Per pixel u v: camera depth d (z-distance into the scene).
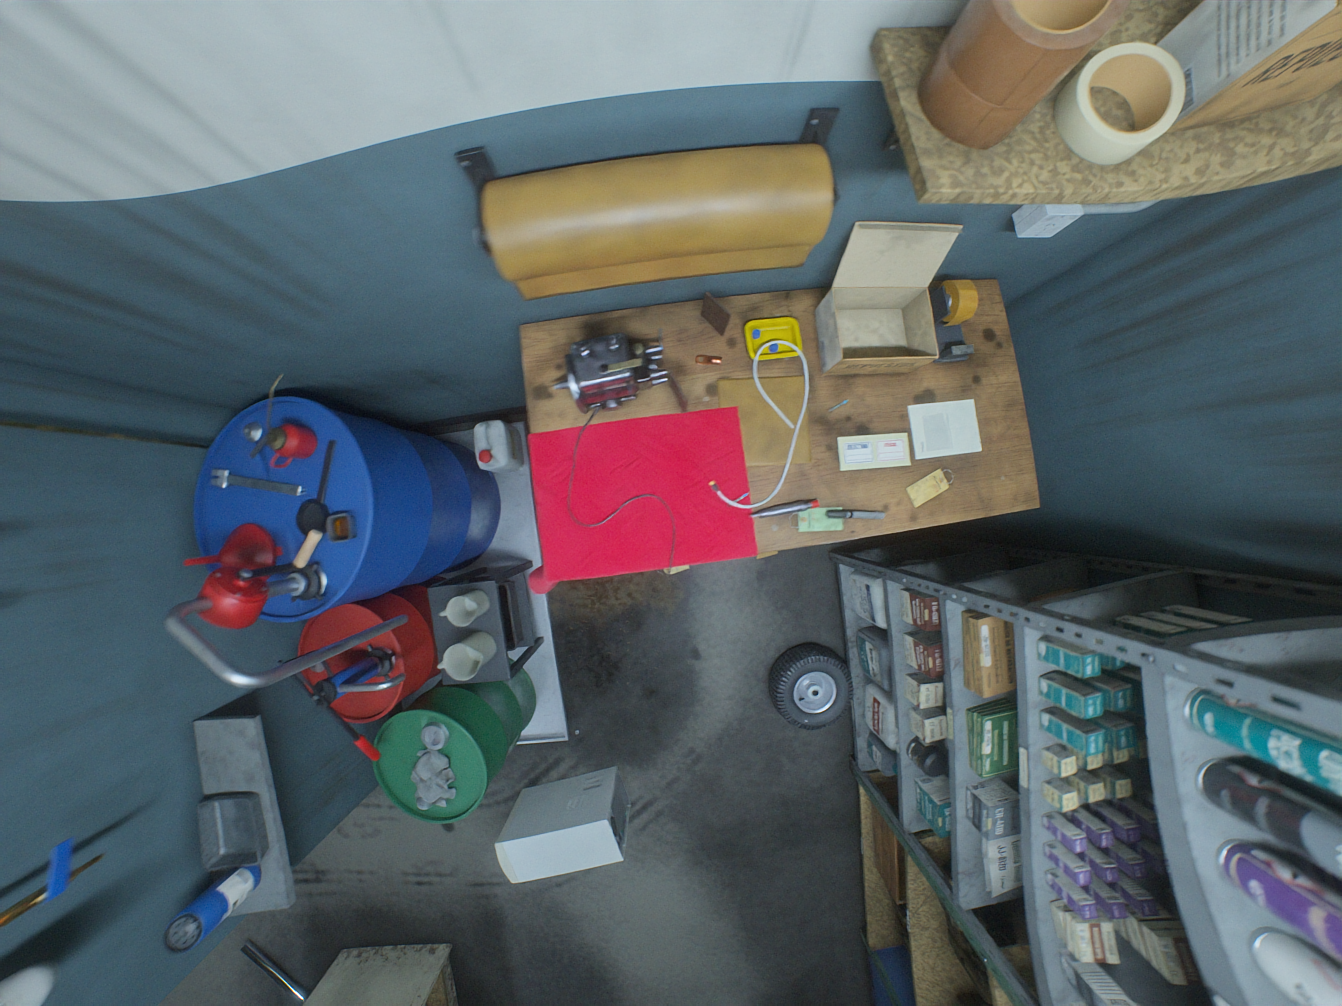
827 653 1.728
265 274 0.616
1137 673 0.691
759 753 1.837
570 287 0.593
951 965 1.298
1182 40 0.355
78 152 0.389
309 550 0.917
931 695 1.257
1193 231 0.715
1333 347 0.598
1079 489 1.063
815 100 0.470
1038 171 0.367
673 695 1.845
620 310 1.009
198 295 0.622
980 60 0.298
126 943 0.789
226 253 0.547
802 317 1.010
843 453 0.998
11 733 0.686
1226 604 0.740
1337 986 0.462
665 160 0.470
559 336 1.006
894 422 1.002
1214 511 0.742
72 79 0.338
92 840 0.752
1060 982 0.751
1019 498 0.996
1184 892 0.516
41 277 0.537
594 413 0.987
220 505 1.004
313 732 1.293
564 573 0.983
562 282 0.576
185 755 0.893
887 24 0.374
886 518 0.994
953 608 1.046
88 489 0.792
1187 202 0.717
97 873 0.757
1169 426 0.804
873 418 1.002
